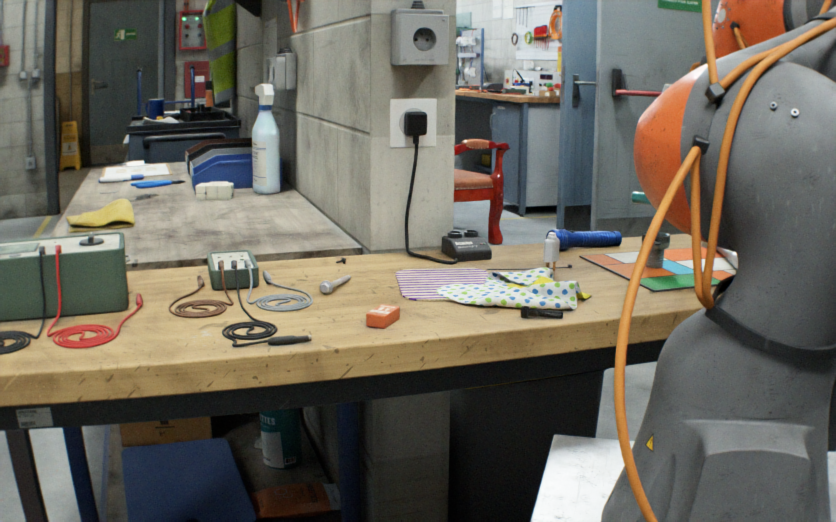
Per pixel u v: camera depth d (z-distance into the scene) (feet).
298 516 5.598
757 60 1.997
